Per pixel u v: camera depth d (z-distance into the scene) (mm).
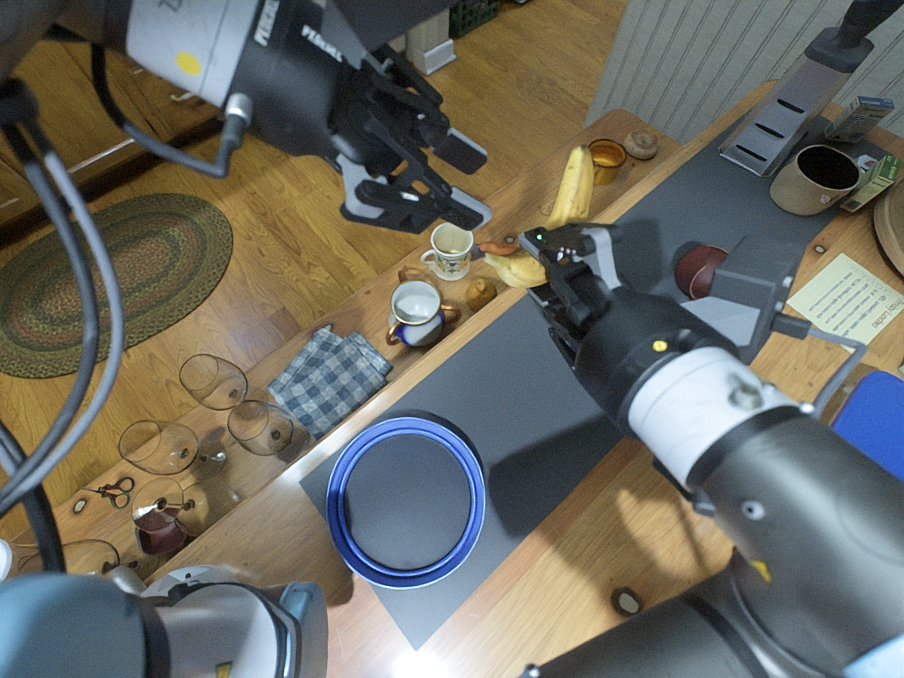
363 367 855
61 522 782
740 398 184
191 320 1459
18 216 1509
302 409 823
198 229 1611
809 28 889
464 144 302
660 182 705
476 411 548
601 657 200
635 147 1102
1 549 667
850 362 229
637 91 1253
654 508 499
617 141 1157
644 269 632
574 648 216
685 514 495
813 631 155
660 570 472
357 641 450
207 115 1693
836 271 627
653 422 211
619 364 225
